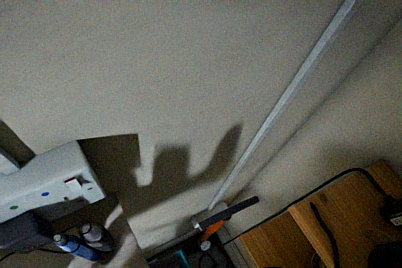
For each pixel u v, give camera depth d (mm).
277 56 273
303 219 382
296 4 218
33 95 180
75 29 153
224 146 439
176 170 437
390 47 346
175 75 227
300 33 256
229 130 389
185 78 237
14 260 362
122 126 258
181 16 178
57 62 166
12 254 364
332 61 341
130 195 443
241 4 192
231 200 995
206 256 1356
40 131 213
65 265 359
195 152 405
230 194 871
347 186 398
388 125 389
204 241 1286
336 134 478
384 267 332
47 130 216
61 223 379
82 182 253
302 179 613
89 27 156
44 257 363
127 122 256
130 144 296
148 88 226
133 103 235
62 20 145
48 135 222
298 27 246
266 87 322
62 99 194
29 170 232
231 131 396
